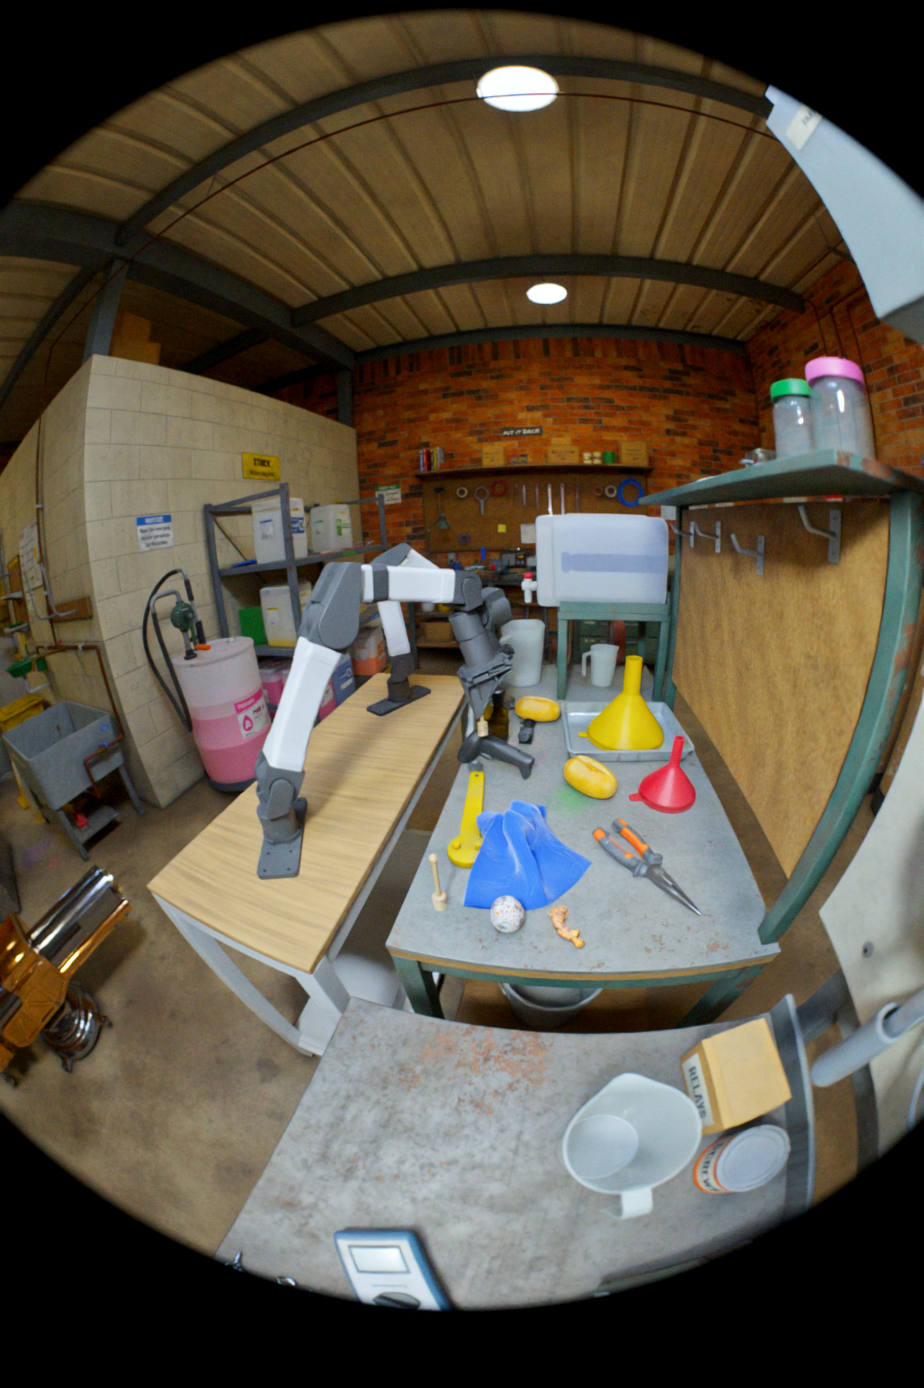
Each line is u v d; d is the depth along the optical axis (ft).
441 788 6.719
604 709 3.067
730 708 1.979
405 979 1.537
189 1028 2.184
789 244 2.989
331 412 12.548
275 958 1.213
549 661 12.745
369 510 13.538
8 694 5.936
